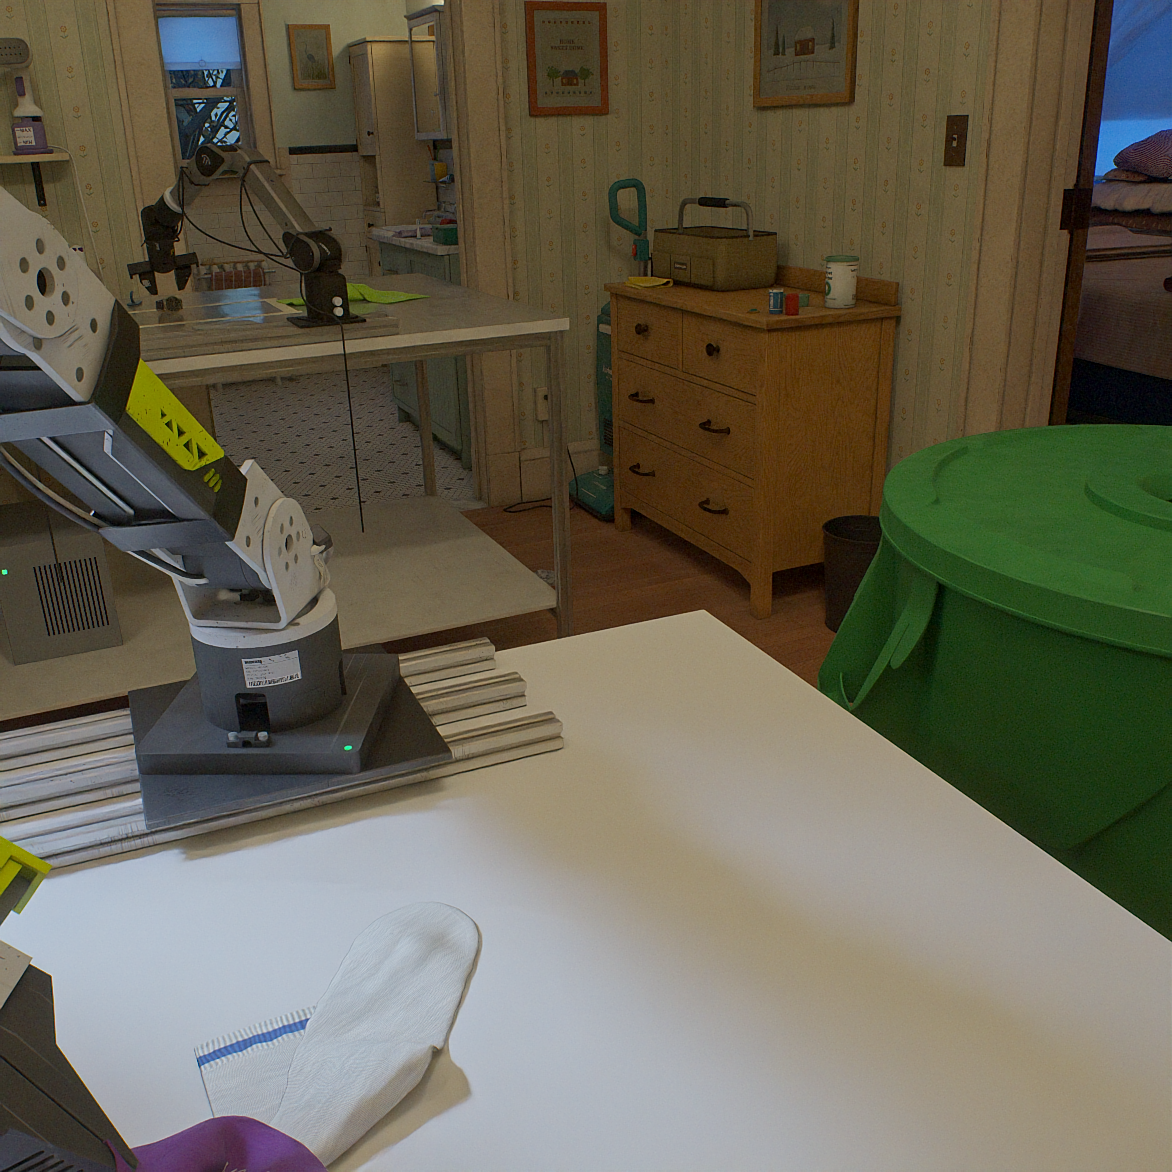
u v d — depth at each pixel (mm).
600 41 3640
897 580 1237
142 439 525
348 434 5099
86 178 3168
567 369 3996
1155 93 6297
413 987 550
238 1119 421
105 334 497
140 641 2466
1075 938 571
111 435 516
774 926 589
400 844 668
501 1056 510
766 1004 536
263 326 2177
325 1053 500
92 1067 508
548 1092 490
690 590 3251
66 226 3187
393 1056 485
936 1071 493
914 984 545
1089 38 2416
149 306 2750
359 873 643
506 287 3783
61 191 3152
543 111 3634
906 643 1130
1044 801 1053
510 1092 491
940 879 621
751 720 797
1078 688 991
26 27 2984
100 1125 334
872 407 2971
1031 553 1025
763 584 3004
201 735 713
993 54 2447
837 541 2839
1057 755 1027
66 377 471
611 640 929
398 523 3173
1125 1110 468
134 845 666
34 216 437
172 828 675
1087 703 990
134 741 740
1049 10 2341
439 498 3382
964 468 1307
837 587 2891
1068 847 1050
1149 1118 464
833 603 2923
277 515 670
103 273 3269
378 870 645
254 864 653
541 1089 492
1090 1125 462
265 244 6123
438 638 2990
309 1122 460
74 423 497
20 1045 328
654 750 762
